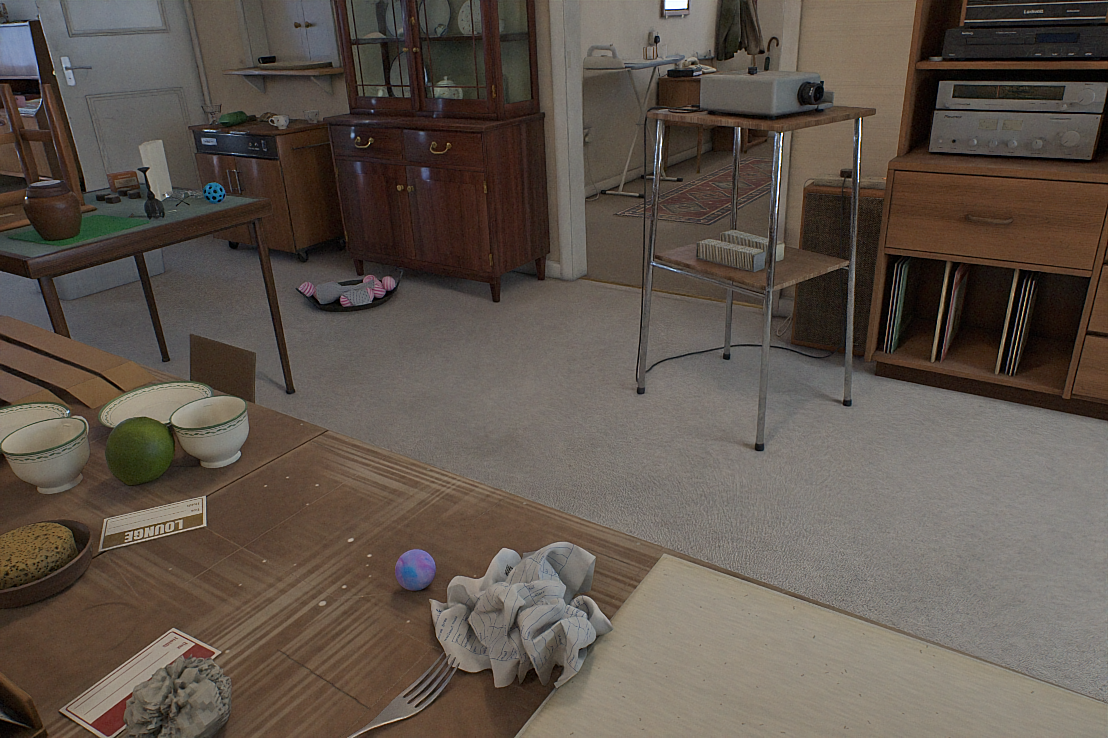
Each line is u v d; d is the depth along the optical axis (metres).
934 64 2.386
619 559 0.746
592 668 0.595
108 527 0.828
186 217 2.390
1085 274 2.270
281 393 2.856
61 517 0.851
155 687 0.556
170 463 0.912
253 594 0.723
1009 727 0.532
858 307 2.846
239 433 0.923
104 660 0.655
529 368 2.962
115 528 0.825
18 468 0.865
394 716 0.586
